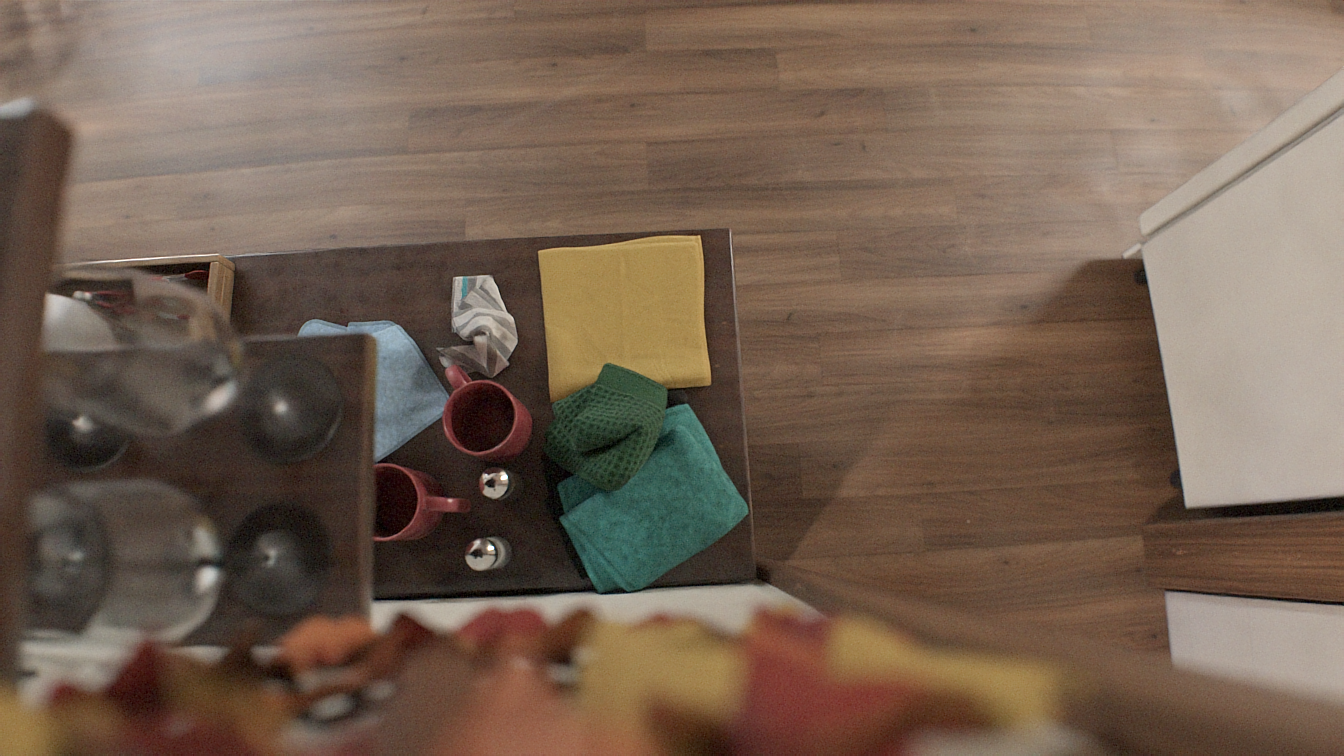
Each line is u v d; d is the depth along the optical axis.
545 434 0.900
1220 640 1.486
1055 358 1.799
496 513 0.888
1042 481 1.738
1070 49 1.976
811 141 1.914
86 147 1.920
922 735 0.147
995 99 1.941
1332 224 1.179
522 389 0.918
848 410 1.773
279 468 0.500
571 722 0.121
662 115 1.929
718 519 0.833
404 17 1.992
